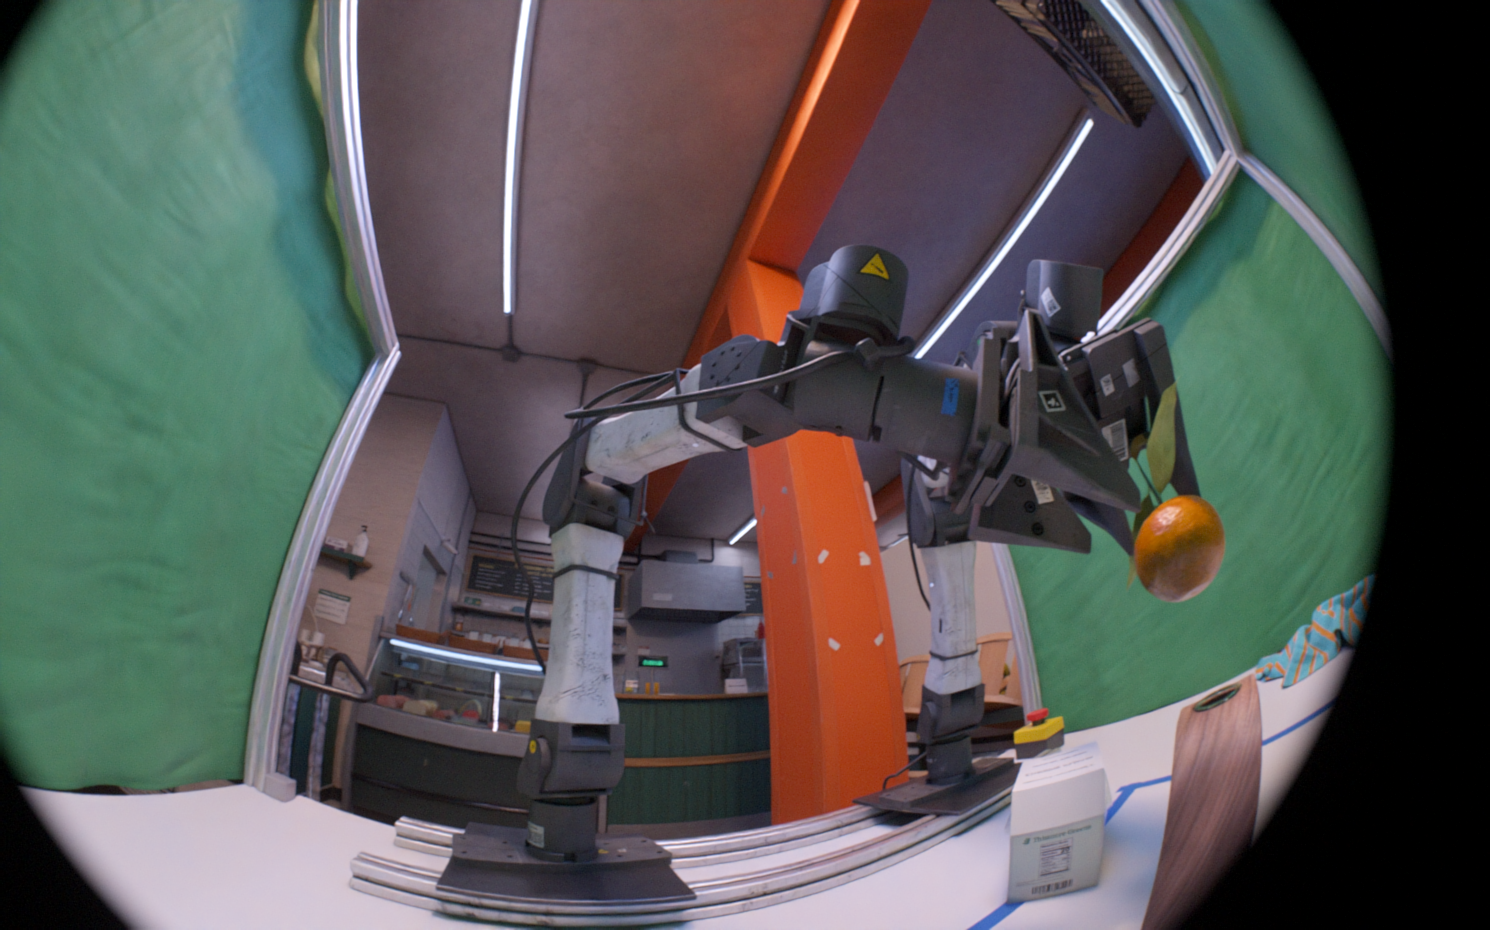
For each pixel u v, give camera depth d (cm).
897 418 21.4
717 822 179.3
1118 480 12.9
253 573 33.7
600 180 194.3
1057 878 7.7
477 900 16.5
